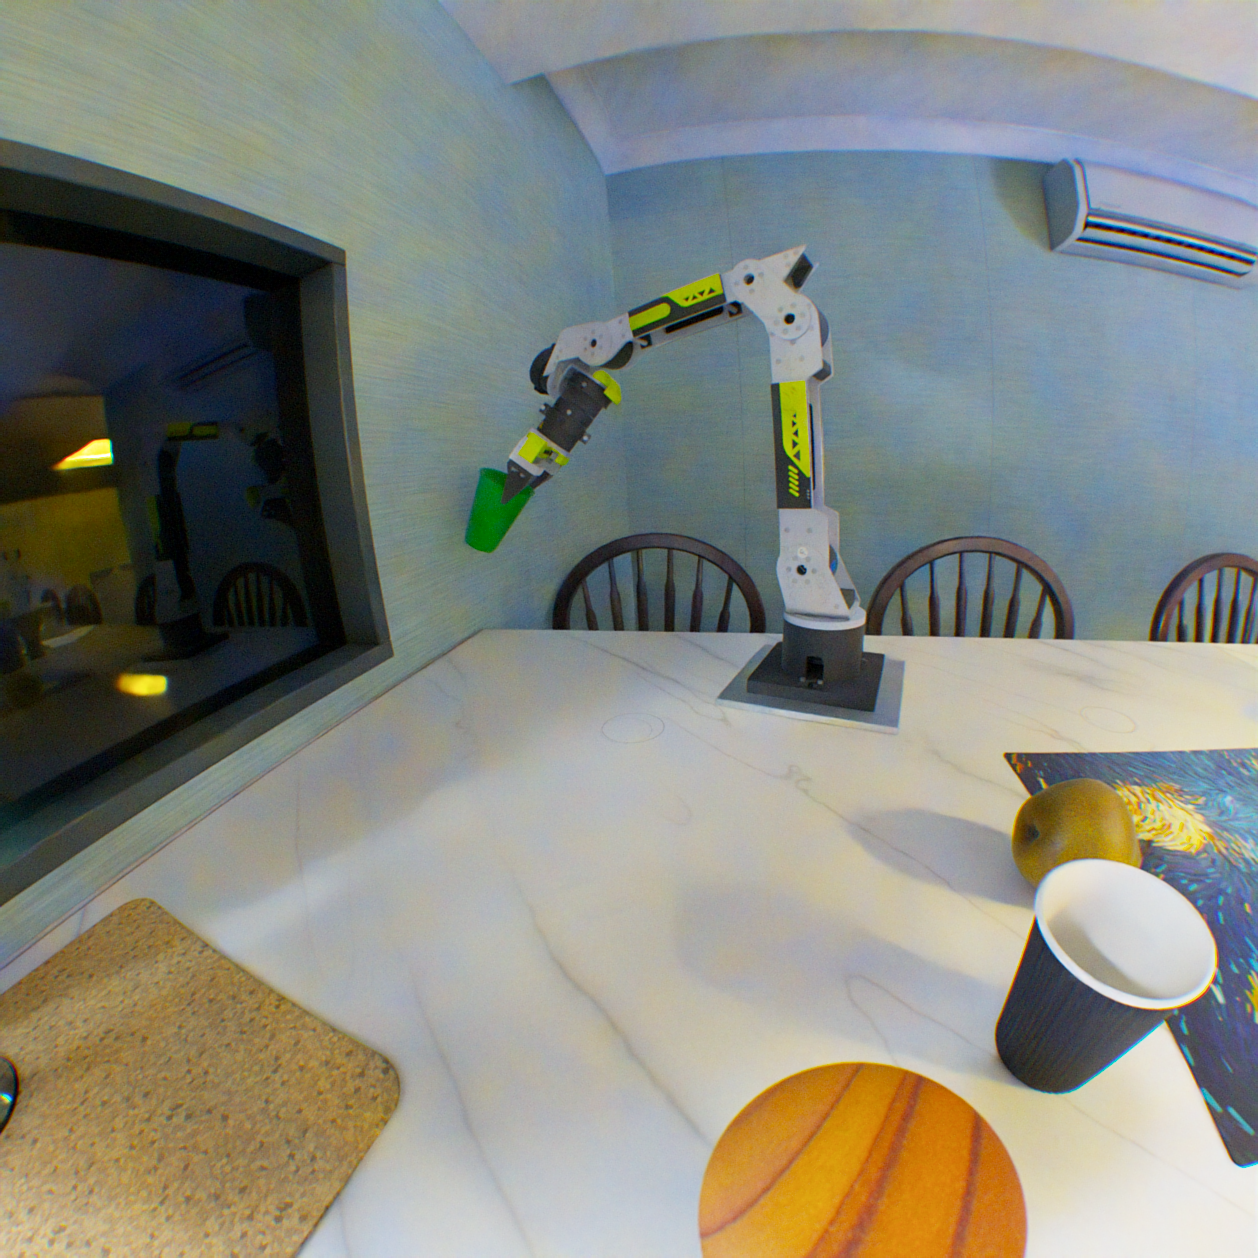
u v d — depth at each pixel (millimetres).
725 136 1319
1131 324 1171
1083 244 1071
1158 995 123
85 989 190
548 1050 203
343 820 384
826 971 232
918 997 205
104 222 252
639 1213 130
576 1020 219
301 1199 121
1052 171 1019
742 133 1298
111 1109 131
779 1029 204
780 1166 77
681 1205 132
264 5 264
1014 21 444
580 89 1069
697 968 246
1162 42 331
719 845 342
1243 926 164
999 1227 52
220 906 280
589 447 1452
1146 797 296
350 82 416
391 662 659
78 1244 69
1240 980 138
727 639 759
